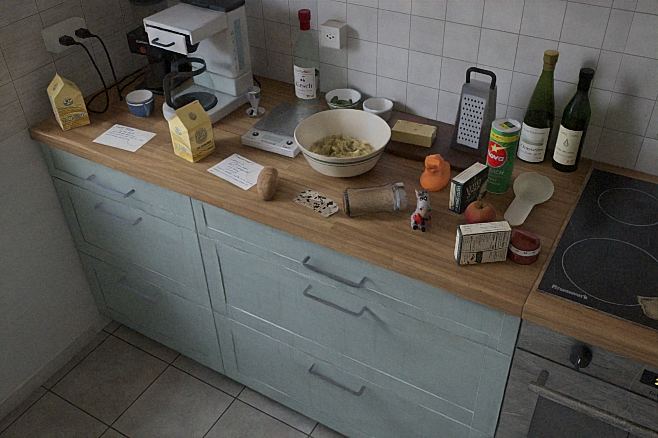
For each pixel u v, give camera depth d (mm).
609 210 1525
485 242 1358
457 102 1821
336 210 1552
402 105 1922
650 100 1547
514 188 1579
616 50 1524
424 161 1710
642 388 1282
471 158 1694
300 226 1517
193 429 2135
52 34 1861
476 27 1670
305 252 1598
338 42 1860
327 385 1887
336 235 1485
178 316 2124
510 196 1588
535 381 1427
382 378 1719
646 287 1321
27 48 1856
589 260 1389
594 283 1334
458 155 1707
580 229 1472
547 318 1282
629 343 1214
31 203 2031
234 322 1953
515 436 1568
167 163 1742
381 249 1443
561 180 1637
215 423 2152
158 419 2169
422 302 1480
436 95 1844
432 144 1753
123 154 1783
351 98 1967
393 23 1787
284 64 2069
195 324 2095
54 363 2312
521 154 1696
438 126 1828
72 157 1908
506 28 1631
